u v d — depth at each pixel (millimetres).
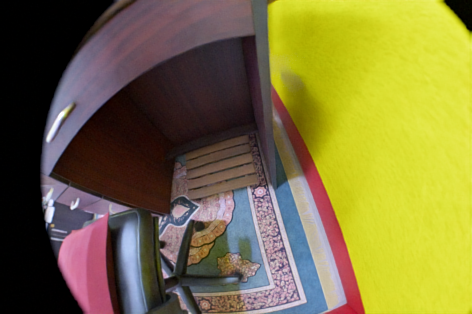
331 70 237
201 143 680
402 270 146
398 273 155
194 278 356
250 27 82
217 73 480
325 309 384
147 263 138
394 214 177
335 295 417
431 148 95
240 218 594
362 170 252
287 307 400
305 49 291
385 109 151
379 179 206
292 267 491
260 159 745
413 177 132
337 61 205
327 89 284
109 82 53
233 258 505
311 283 452
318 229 573
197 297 395
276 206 622
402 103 118
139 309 77
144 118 462
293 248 531
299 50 324
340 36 158
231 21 71
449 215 75
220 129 819
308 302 408
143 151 457
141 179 425
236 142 652
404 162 144
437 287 66
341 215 388
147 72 306
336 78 234
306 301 411
